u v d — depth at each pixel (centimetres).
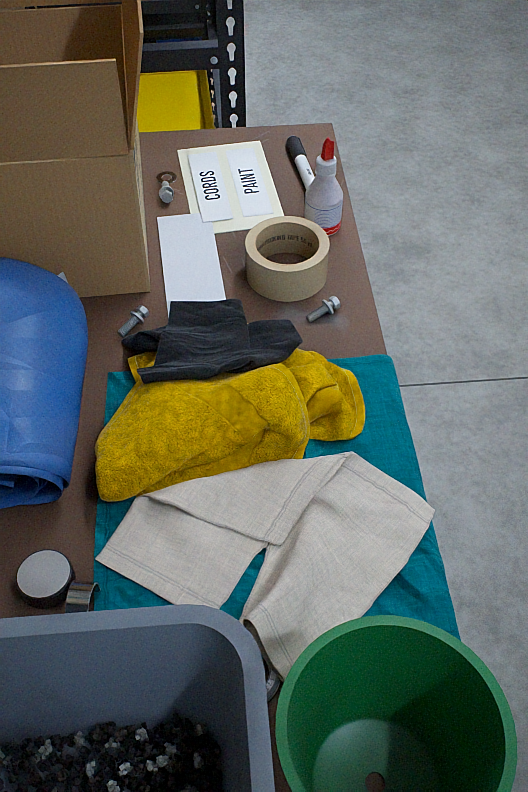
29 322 81.3
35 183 86.8
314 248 101.8
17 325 80.5
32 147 83.0
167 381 84.4
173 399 82.1
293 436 81.9
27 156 83.9
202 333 94.1
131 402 84.4
